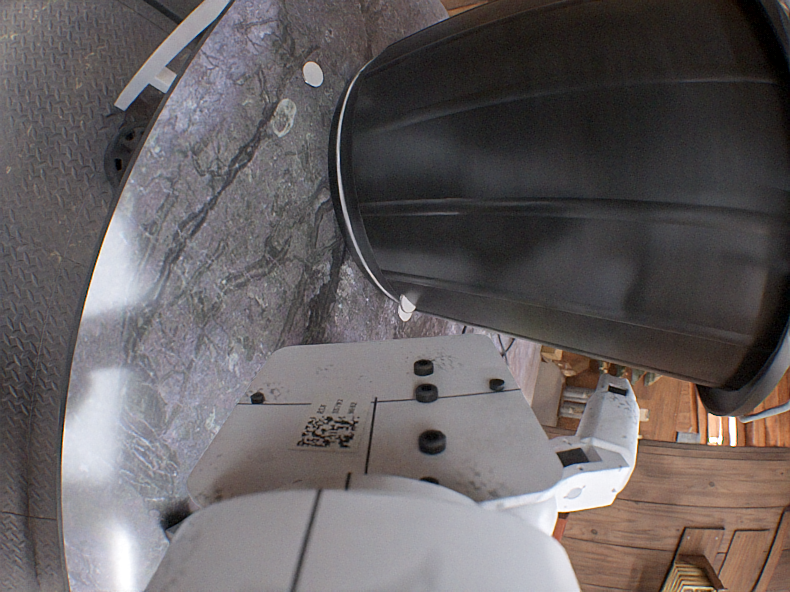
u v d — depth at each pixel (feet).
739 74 0.245
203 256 0.581
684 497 3.197
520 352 2.209
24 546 1.355
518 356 2.176
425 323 1.198
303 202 0.756
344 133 0.742
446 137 0.568
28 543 1.396
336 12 0.768
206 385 0.594
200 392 0.583
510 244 0.564
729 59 0.251
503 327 0.751
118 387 0.460
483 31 0.526
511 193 0.523
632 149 0.381
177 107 0.504
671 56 0.310
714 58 0.267
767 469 2.543
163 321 0.526
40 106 1.563
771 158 0.246
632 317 0.490
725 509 2.751
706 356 0.442
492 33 0.510
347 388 0.347
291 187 0.727
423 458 0.241
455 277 0.688
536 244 0.533
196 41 2.499
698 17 0.269
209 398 0.598
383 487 0.175
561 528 3.133
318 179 0.785
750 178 0.277
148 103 2.290
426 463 0.235
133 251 0.478
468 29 0.551
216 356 0.610
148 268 0.501
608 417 0.293
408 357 0.401
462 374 0.352
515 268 0.584
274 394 0.343
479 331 1.593
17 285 1.627
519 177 0.505
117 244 0.455
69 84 1.708
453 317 0.842
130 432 0.472
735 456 2.939
